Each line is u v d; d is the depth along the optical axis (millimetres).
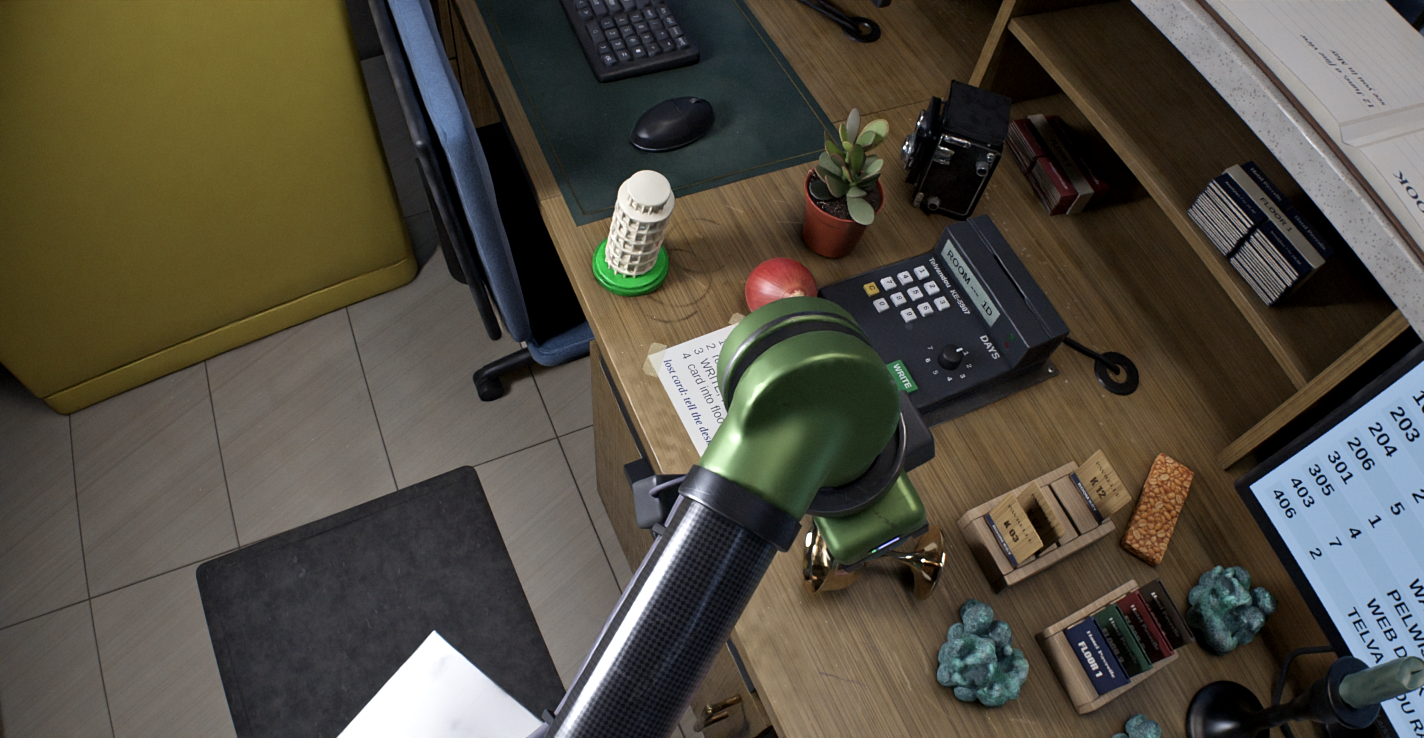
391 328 1727
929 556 745
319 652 1394
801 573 781
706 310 911
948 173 953
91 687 1306
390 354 1698
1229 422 910
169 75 1126
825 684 733
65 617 1358
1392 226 615
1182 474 853
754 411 312
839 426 322
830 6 1177
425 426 1630
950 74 1141
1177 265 1017
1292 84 673
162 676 1337
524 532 1550
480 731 832
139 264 1363
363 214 1553
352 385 1656
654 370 869
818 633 755
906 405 435
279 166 1367
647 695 299
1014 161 1071
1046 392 904
